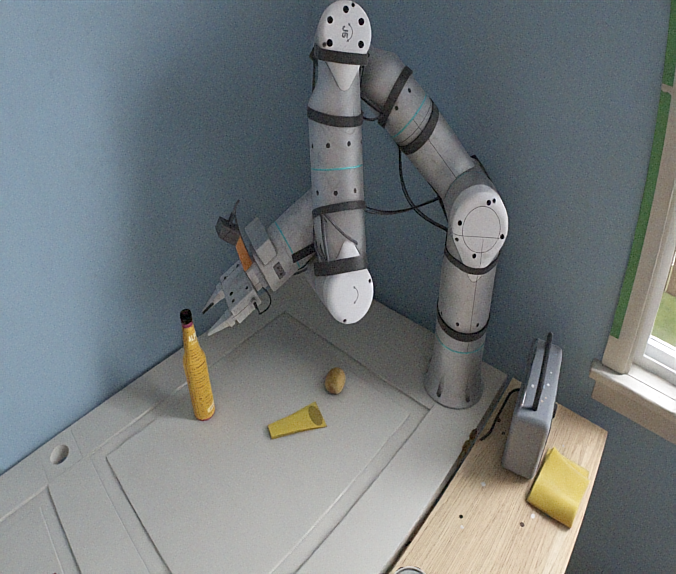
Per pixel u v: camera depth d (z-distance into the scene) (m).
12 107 0.677
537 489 0.787
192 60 0.983
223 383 1.073
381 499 0.823
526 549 0.712
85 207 0.870
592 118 0.785
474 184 0.823
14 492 0.768
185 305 1.172
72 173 0.824
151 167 0.981
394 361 1.127
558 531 0.730
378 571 0.709
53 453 0.874
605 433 0.896
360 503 0.817
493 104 0.938
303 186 1.419
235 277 0.925
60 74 0.740
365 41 0.718
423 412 1.001
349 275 0.818
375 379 1.088
